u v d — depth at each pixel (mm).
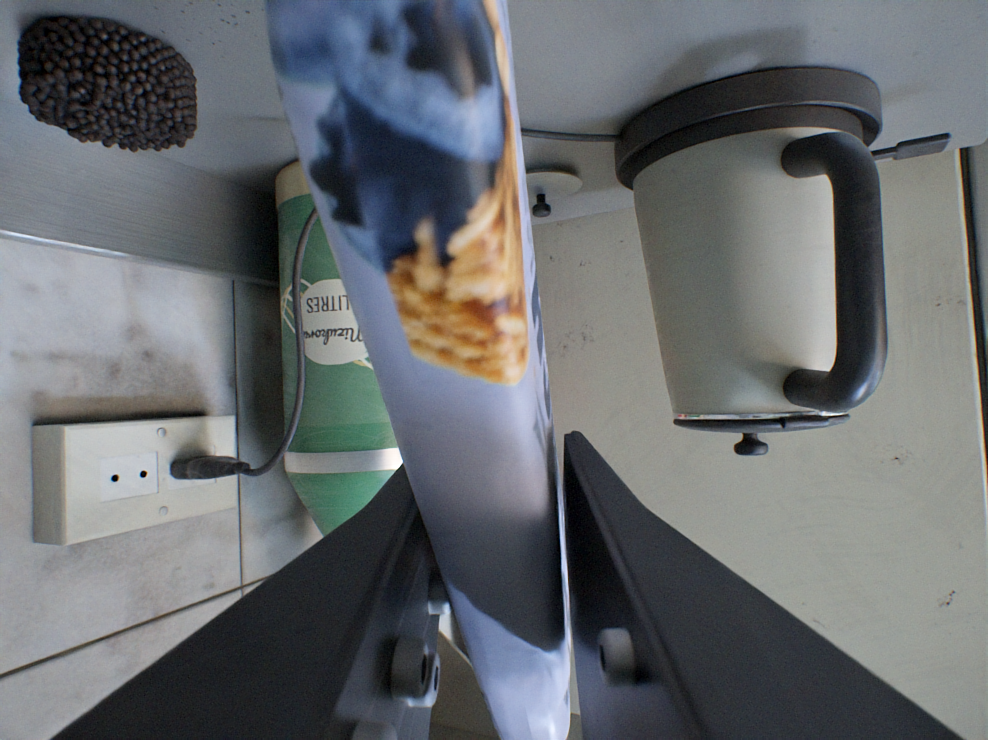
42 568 385
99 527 383
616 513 74
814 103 370
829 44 348
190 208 478
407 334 54
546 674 93
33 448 382
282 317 489
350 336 457
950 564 561
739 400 399
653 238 439
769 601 57
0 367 371
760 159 382
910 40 348
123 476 399
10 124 371
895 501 580
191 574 476
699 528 659
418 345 55
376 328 54
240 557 521
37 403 388
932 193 573
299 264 387
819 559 608
